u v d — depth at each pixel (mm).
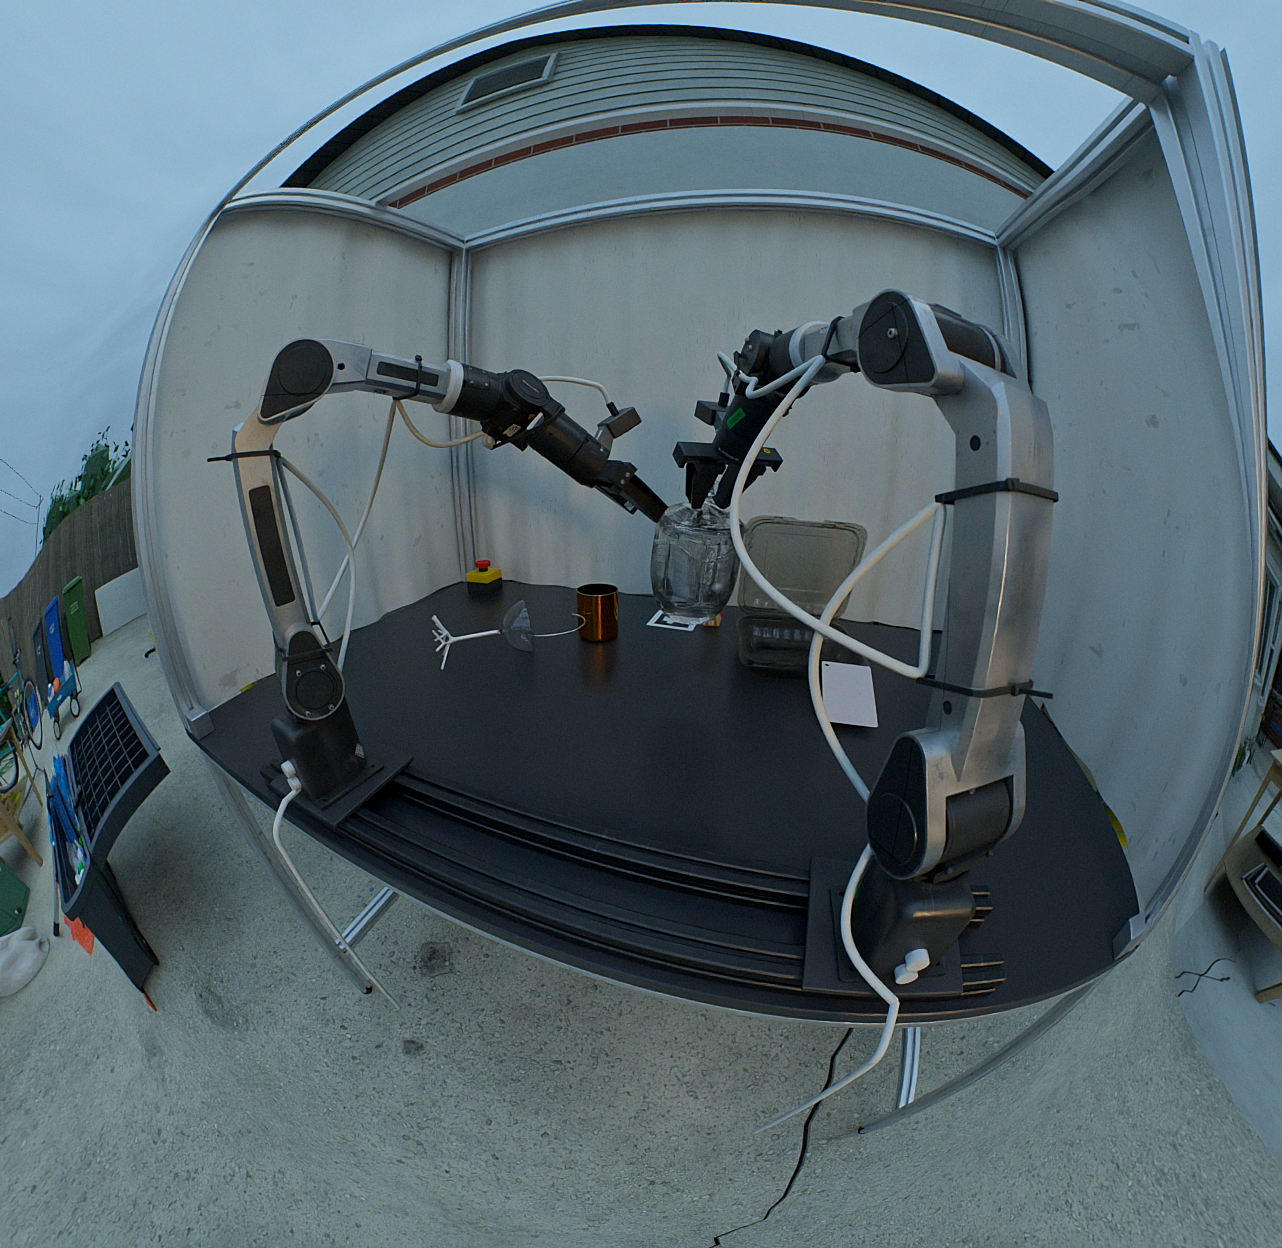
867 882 271
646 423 995
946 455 809
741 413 471
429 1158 399
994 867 349
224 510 568
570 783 504
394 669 748
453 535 1195
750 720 629
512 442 517
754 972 267
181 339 356
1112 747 399
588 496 1107
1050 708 599
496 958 1041
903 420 821
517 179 1282
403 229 706
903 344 193
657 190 1195
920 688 705
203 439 491
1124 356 285
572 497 1104
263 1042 531
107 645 2651
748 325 843
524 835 402
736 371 417
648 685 721
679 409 961
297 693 351
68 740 1084
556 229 842
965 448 187
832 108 792
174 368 372
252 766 468
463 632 909
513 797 478
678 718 634
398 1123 491
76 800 396
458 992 924
